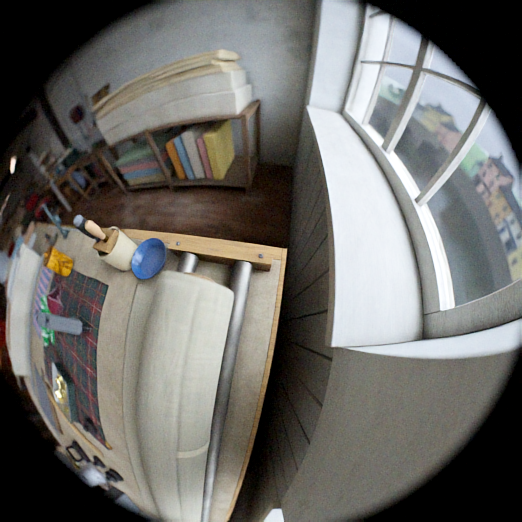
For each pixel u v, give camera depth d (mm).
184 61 409
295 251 999
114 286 357
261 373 288
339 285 287
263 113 1238
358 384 155
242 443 208
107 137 869
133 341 300
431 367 59
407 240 331
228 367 253
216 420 203
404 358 98
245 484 383
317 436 173
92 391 205
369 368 149
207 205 1590
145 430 105
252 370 291
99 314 318
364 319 258
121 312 329
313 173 684
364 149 528
